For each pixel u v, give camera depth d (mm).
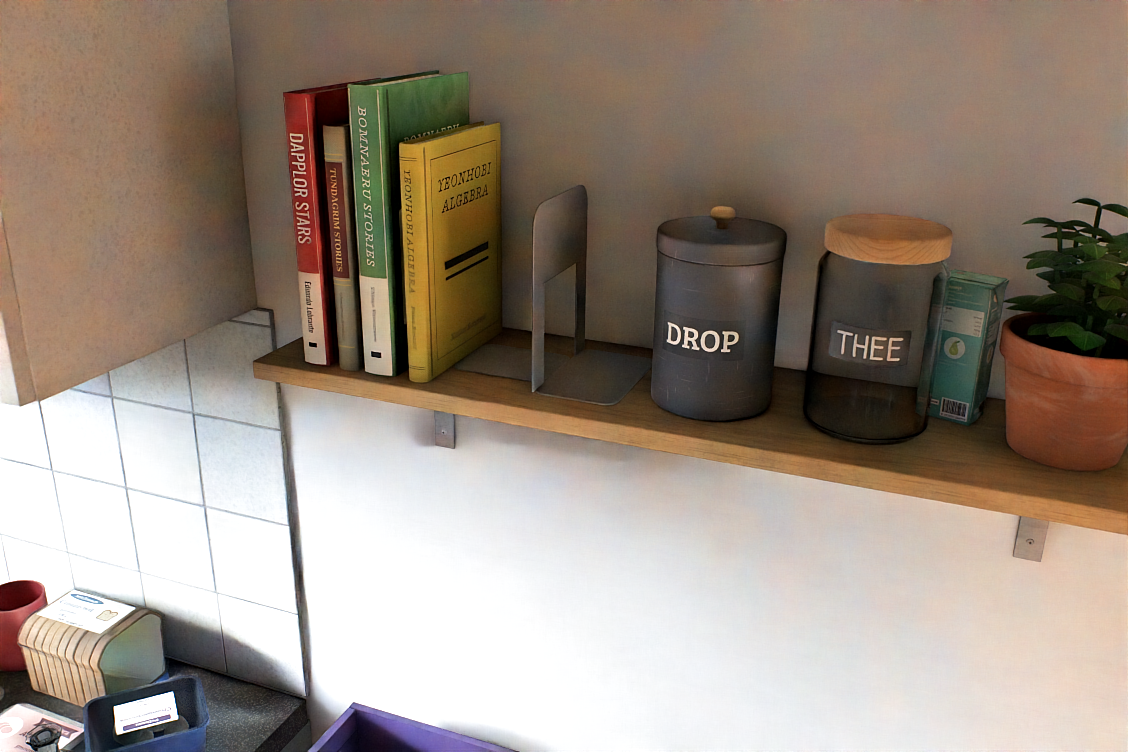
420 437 1168
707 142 933
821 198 911
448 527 1197
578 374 946
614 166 974
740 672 1111
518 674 1232
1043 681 984
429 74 976
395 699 1325
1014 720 1009
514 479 1139
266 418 1237
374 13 1015
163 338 1058
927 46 839
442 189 899
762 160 920
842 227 789
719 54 903
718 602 1092
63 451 1396
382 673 1318
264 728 1323
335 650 1336
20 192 875
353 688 1348
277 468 1257
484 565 1195
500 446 1131
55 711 1348
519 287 1056
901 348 778
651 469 1069
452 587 1225
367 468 1213
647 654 1150
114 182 968
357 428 1199
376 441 1194
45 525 1464
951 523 966
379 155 867
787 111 898
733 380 840
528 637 1207
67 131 910
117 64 950
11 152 861
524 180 1014
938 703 1034
